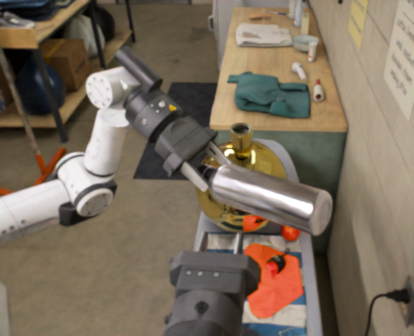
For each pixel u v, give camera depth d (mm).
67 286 2194
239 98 1908
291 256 1248
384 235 1291
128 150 3199
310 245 1286
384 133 1310
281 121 1879
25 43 2770
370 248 1448
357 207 1650
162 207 2680
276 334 1047
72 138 3339
